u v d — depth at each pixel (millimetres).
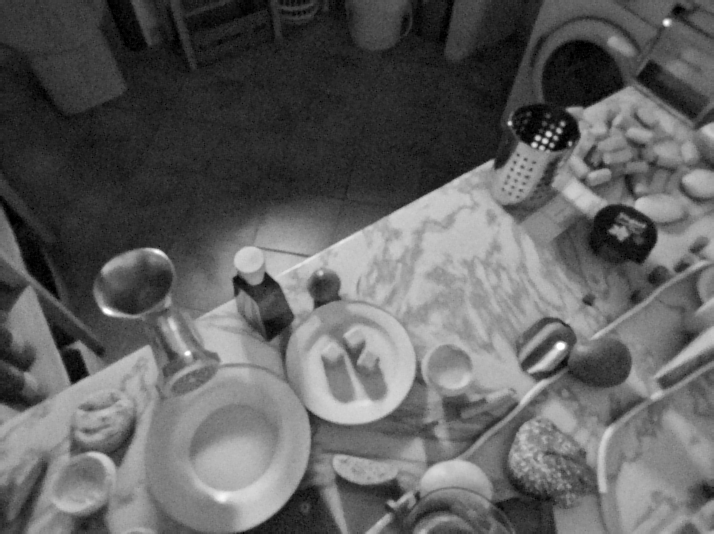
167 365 620
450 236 895
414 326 805
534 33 1845
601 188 956
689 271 851
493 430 713
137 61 2482
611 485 686
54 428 718
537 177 844
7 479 655
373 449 707
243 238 1947
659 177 971
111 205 2023
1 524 655
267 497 639
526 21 2530
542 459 665
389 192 2072
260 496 640
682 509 672
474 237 895
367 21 2407
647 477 692
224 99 2349
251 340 790
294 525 643
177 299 1809
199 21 2574
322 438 714
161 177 2101
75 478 649
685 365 776
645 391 754
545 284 847
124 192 2058
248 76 2434
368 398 735
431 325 806
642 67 1076
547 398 747
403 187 2087
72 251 1909
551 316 816
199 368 635
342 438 714
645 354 784
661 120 1052
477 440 706
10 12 1968
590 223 913
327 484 683
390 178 2111
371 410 718
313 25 2646
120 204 2026
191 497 640
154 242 1934
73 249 1914
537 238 894
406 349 766
